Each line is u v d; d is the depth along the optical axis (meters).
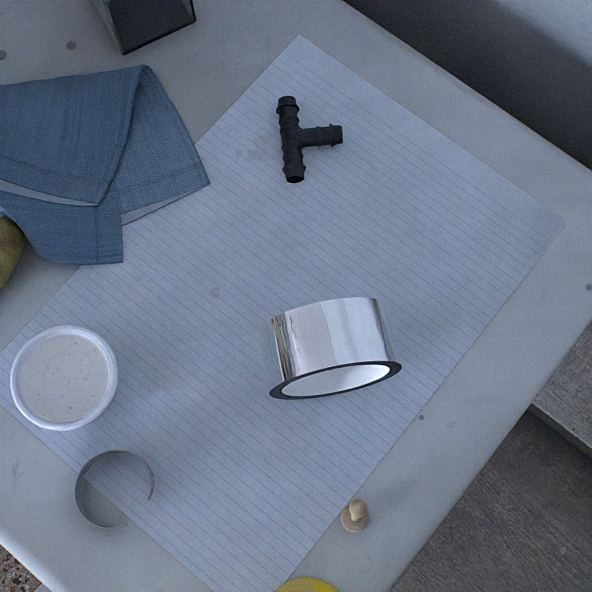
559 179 0.795
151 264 0.774
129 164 0.798
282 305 0.762
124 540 0.707
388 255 0.774
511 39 0.908
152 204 0.787
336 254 0.775
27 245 0.780
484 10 0.900
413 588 0.692
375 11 1.036
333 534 0.708
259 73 0.828
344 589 0.695
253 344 0.752
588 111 0.917
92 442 0.729
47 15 0.849
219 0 0.852
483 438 0.729
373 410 0.735
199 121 0.814
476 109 0.816
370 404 0.737
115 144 0.796
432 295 0.764
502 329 0.755
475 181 0.794
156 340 0.754
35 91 0.797
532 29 0.873
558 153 0.804
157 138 0.805
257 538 0.706
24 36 0.842
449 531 0.705
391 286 0.766
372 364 0.661
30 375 0.712
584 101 0.908
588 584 0.692
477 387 0.741
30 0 0.854
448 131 0.810
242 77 0.827
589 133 0.945
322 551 0.704
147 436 0.730
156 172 0.796
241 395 0.740
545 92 0.940
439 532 0.704
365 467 0.722
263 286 0.767
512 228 0.781
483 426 0.732
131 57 0.834
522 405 0.736
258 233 0.781
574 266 0.771
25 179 0.767
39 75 0.830
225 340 0.753
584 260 0.773
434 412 0.735
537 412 0.732
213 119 0.815
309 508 0.713
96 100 0.798
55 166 0.783
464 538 0.703
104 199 0.785
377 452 0.725
